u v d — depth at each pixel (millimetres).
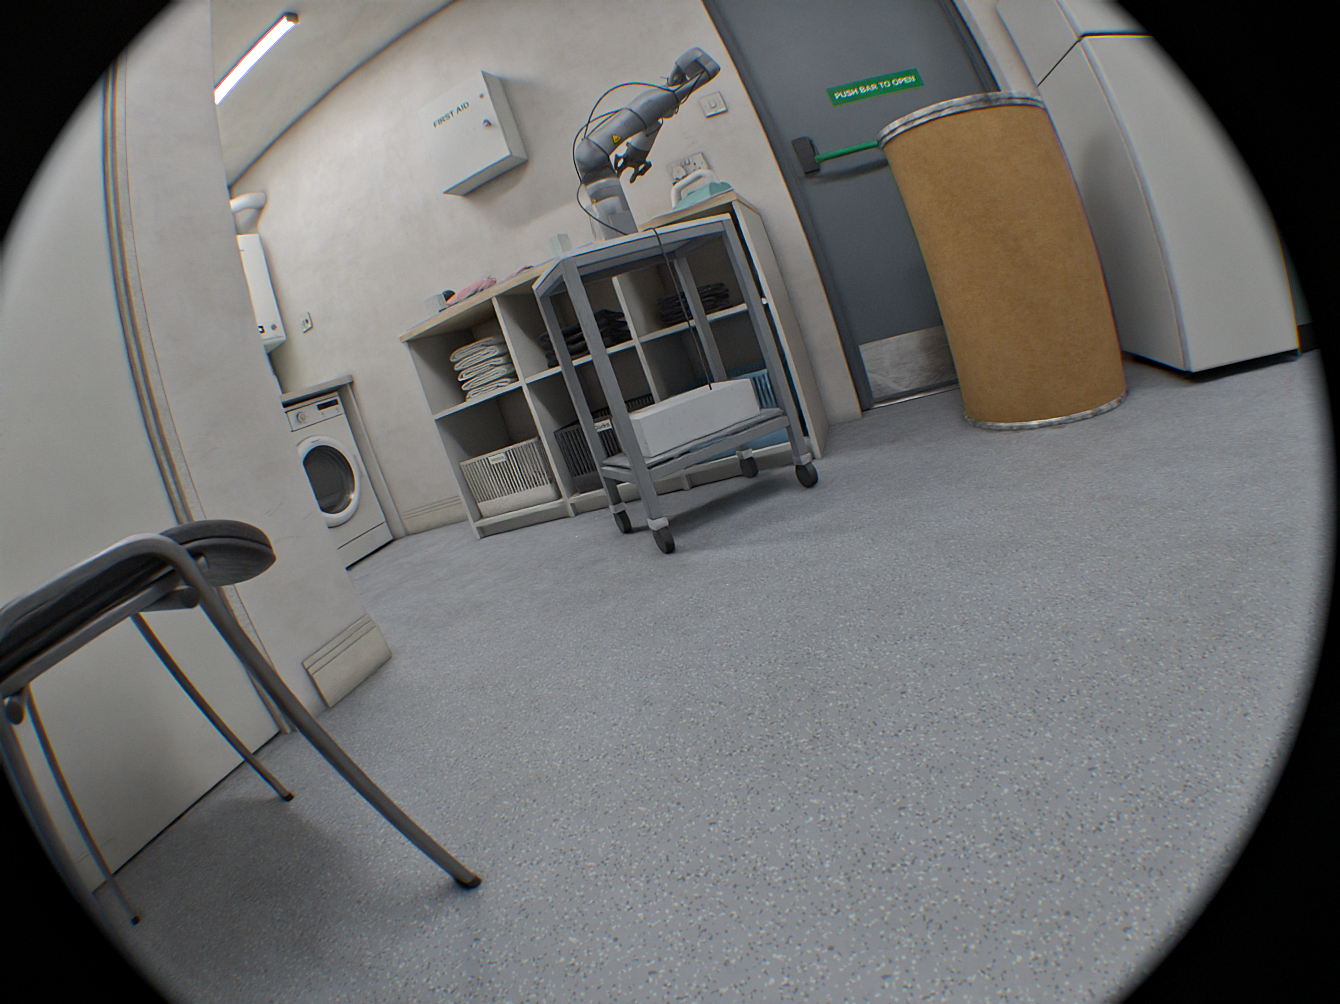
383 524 3068
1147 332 1457
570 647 1169
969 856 423
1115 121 1089
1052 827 402
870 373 2328
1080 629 640
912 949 357
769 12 1896
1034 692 583
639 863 571
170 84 913
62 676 694
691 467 2035
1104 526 834
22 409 684
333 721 1139
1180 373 1363
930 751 578
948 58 1737
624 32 1949
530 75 2128
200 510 1033
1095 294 1267
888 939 377
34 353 708
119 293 897
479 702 1054
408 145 2404
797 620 975
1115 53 950
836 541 1225
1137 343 1569
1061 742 492
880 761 597
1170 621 552
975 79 1734
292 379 3099
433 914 551
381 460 3048
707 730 774
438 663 1292
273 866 673
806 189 2155
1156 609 587
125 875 646
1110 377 1317
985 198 1263
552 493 2255
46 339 735
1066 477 1071
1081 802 408
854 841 503
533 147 2246
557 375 2333
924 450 1590
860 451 1800
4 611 252
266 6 1458
